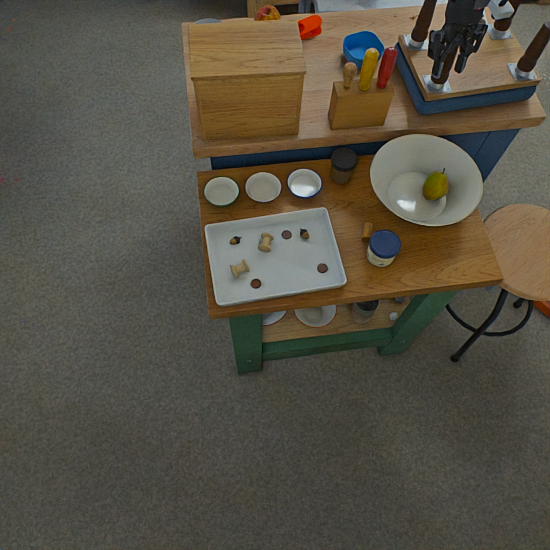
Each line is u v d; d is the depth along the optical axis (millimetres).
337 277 1149
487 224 1478
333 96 1178
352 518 1599
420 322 1522
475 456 1688
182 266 1979
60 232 2036
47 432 1696
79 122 2289
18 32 2537
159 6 2644
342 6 1513
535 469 1674
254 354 1595
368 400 1764
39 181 2143
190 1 2666
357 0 1526
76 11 2614
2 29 2544
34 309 1888
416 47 1273
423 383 1794
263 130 1207
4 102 2332
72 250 2001
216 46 1079
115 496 1614
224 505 1609
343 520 1596
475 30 1068
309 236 1195
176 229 2052
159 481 1636
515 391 1787
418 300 1376
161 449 1679
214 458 1670
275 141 1223
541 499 1634
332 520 1596
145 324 1871
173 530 1575
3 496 1608
